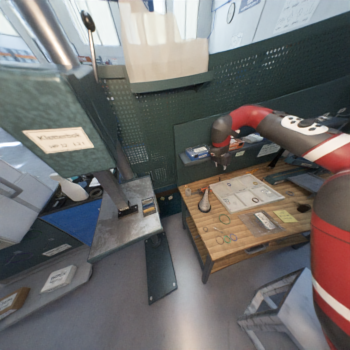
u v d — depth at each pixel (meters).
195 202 1.005
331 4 3.311
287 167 1.248
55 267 1.439
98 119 0.332
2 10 5.026
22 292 1.301
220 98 0.807
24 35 5.233
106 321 1.273
